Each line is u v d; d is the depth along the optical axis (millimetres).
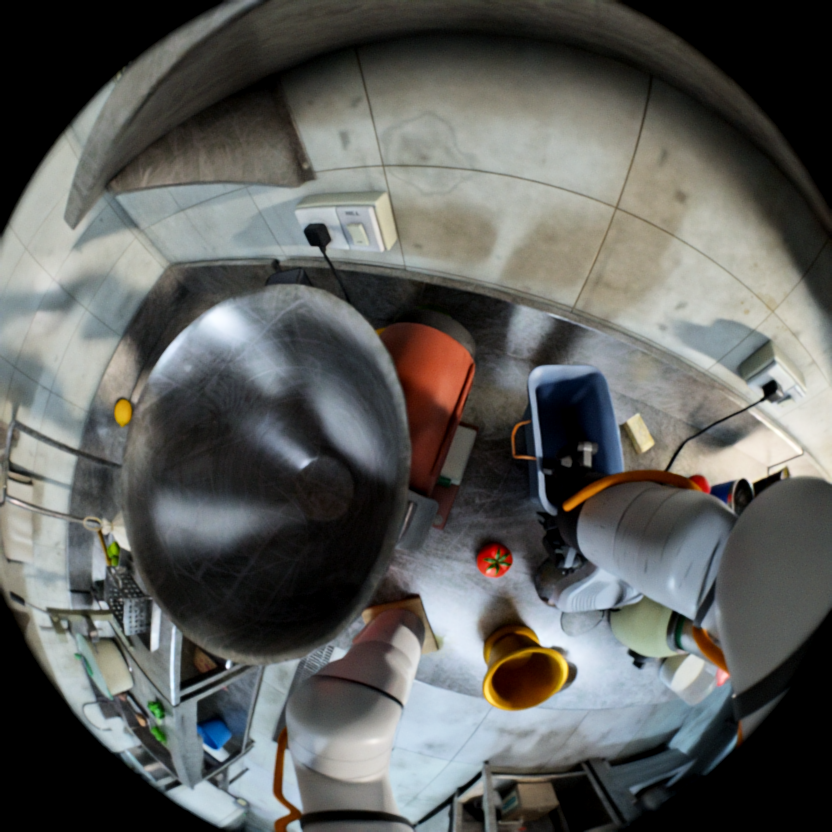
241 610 98
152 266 618
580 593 168
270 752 739
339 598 102
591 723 723
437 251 416
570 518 206
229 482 158
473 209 317
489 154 231
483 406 529
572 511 205
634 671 303
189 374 130
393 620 354
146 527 94
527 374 541
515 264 381
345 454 191
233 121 155
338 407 166
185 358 123
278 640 76
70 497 415
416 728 871
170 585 83
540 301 430
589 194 225
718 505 89
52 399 338
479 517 465
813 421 174
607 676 315
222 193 365
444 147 239
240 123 166
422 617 403
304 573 132
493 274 419
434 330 289
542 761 651
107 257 413
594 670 328
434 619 412
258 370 155
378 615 403
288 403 173
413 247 424
